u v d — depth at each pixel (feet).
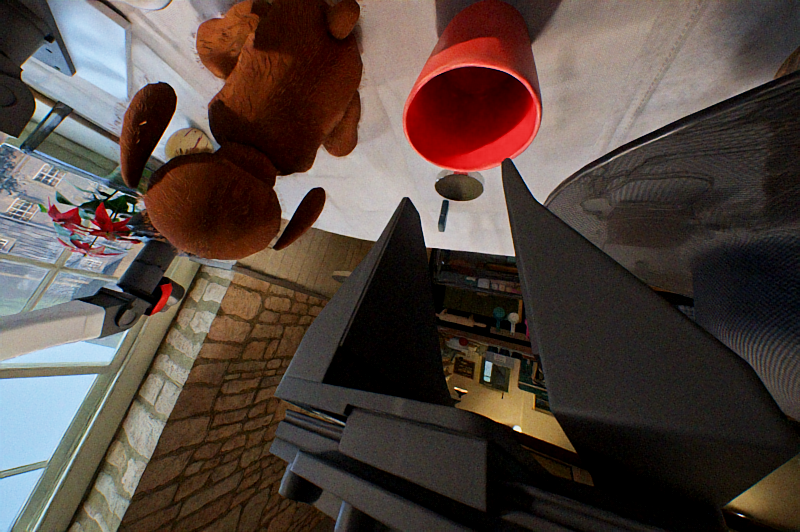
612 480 0.182
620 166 0.376
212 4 0.816
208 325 4.222
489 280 6.521
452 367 27.764
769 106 0.238
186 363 4.096
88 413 3.914
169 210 0.571
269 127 0.688
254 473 5.340
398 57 0.826
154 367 4.339
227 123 0.666
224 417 4.601
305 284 5.916
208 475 4.435
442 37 0.630
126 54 1.050
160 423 3.799
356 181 1.651
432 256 7.184
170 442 3.848
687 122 0.277
